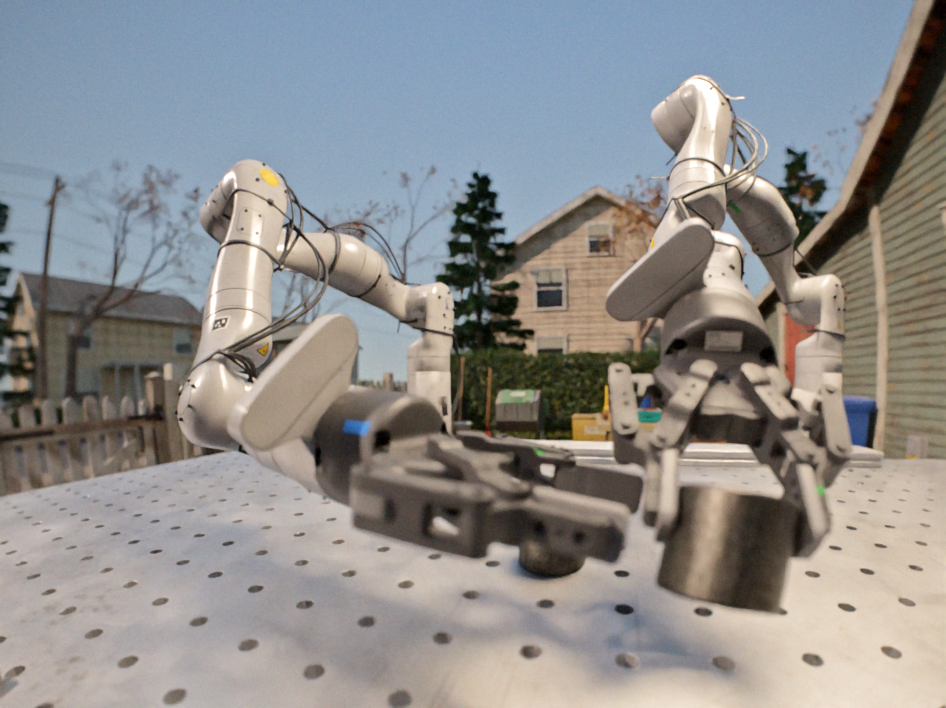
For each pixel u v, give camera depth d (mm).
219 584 226
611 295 253
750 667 155
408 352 753
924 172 1588
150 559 245
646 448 172
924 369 1909
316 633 188
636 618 210
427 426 213
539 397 5303
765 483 509
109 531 285
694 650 175
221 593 215
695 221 204
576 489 201
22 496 348
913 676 119
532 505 139
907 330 2047
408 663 171
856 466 575
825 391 174
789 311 622
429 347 735
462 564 290
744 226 523
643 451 173
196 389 238
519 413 5244
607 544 134
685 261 220
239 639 171
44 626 131
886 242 2139
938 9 935
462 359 6028
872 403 2359
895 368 2213
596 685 157
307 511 407
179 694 125
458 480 167
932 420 1847
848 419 2436
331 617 206
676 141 453
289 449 200
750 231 523
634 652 179
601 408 5784
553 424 5917
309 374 182
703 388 183
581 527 130
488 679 163
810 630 174
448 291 754
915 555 234
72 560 214
